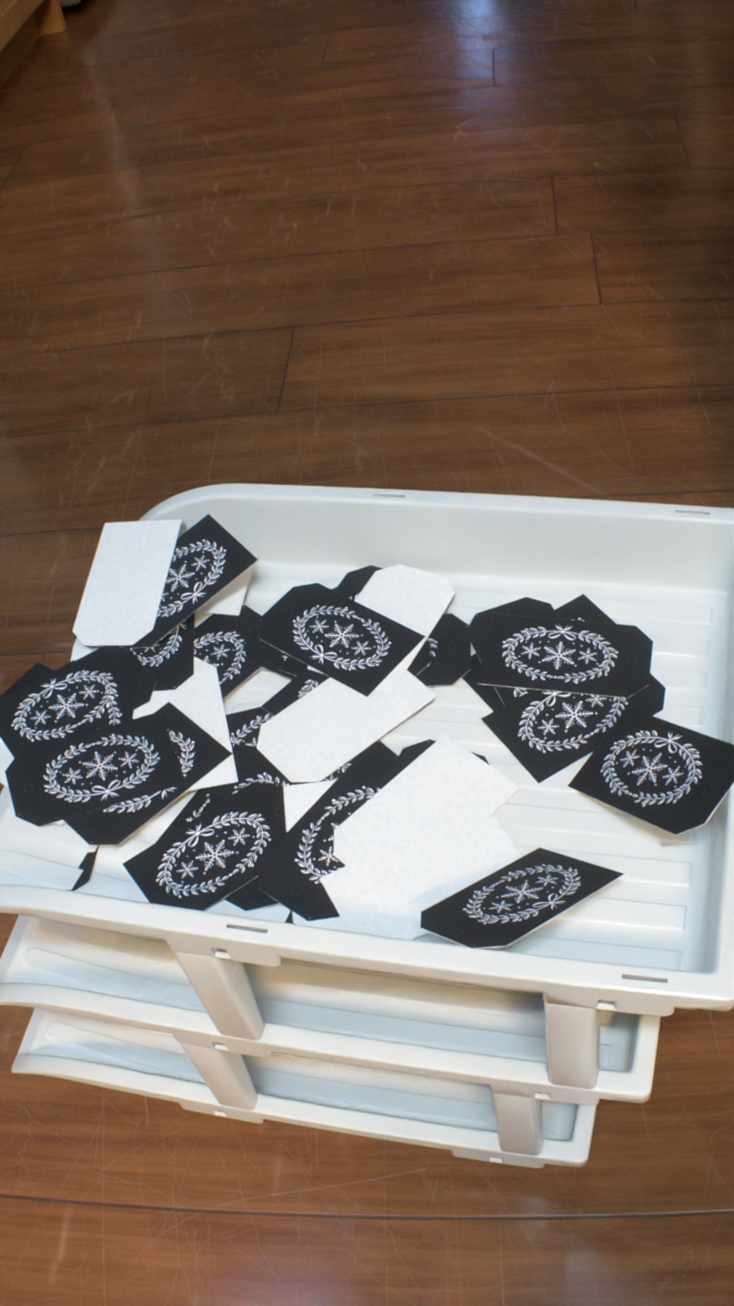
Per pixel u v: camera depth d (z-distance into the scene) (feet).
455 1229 2.288
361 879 1.942
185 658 2.280
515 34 6.092
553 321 4.216
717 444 3.682
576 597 2.292
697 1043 2.474
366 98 5.721
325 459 3.869
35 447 4.139
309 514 2.367
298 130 5.563
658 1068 2.451
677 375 3.930
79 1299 2.271
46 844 2.040
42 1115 2.552
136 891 1.994
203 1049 2.124
